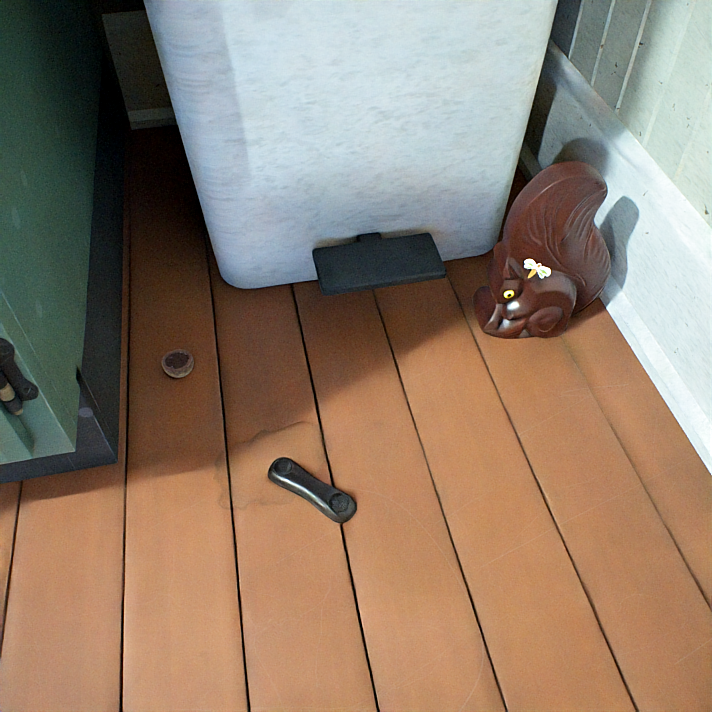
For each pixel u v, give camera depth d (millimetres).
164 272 735
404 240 670
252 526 542
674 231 589
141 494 562
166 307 701
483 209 694
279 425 605
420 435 597
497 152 643
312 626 492
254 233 657
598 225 709
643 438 594
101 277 630
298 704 460
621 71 651
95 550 531
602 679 469
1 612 500
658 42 590
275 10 504
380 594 506
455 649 481
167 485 567
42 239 472
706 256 557
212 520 546
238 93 547
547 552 527
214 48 516
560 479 568
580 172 555
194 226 785
